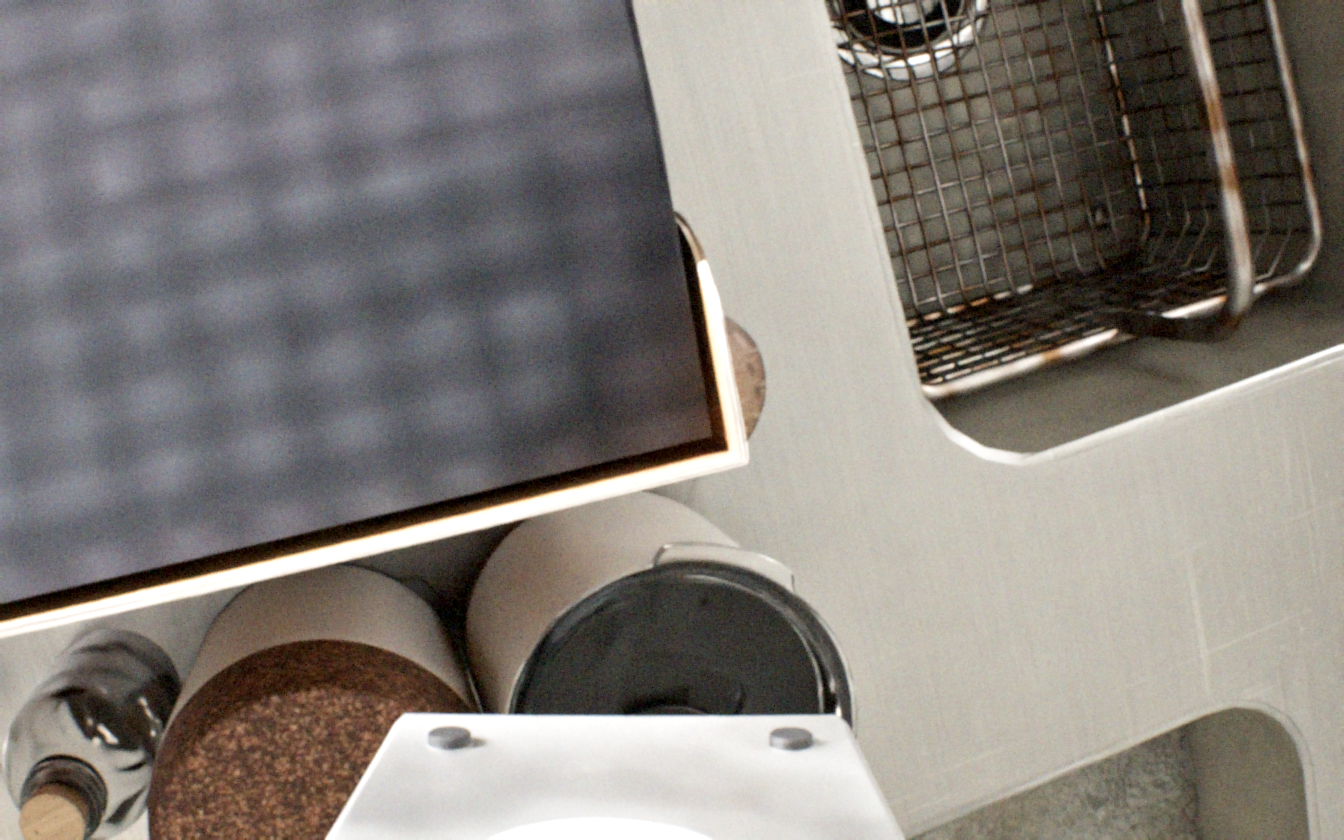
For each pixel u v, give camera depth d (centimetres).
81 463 21.7
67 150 21.4
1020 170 64.3
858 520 42.9
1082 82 63.0
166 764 28.4
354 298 22.3
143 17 21.4
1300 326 50.2
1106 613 45.4
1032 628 44.8
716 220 40.8
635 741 19.1
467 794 16.8
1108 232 65.7
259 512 22.3
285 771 28.4
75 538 21.7
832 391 42.2
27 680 37.8
